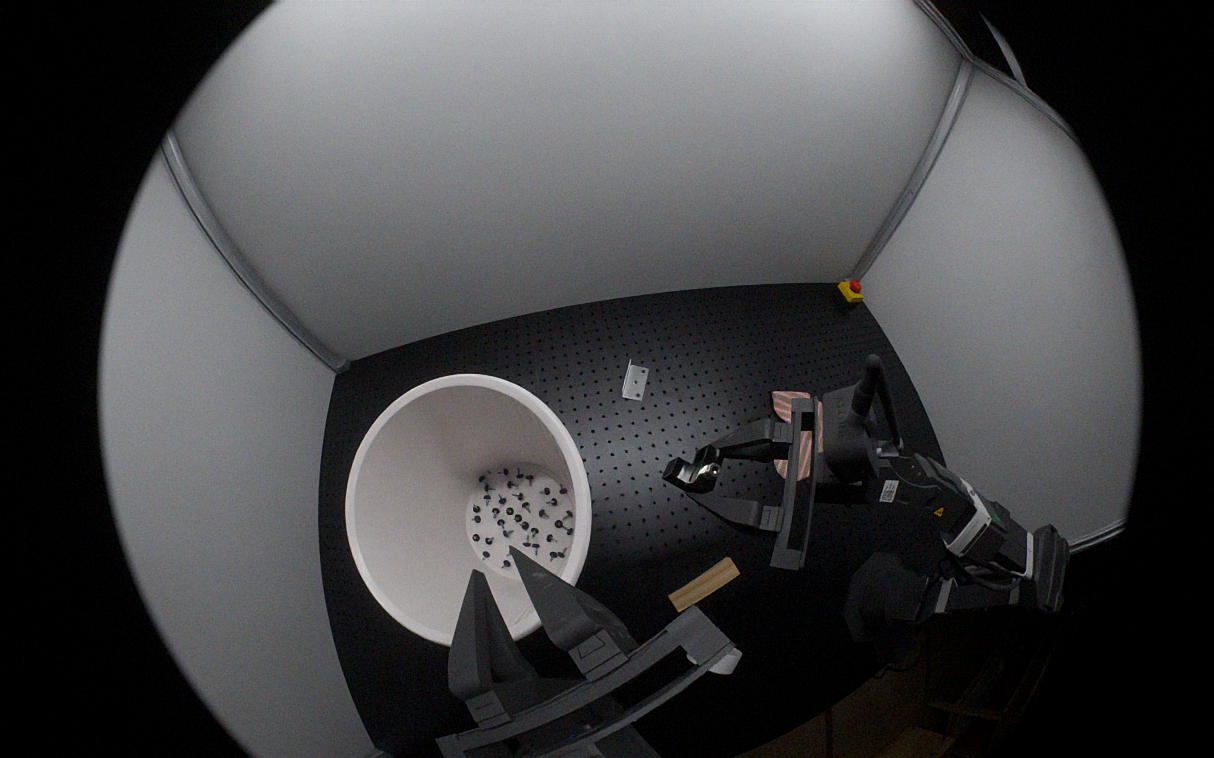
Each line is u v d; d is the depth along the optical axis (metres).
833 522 0.461
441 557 0.333
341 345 0.540
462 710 0.273
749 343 0.649
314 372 0.494
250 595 0.137
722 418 0.562
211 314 0.161
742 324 0.674
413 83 0.180
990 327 0.323
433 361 0.605
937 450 0.523
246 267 0.228
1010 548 0.074
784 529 0.185
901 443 0.179
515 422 0.355
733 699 0.308
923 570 0.379
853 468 0.129
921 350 0.572
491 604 0.131
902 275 0.577
